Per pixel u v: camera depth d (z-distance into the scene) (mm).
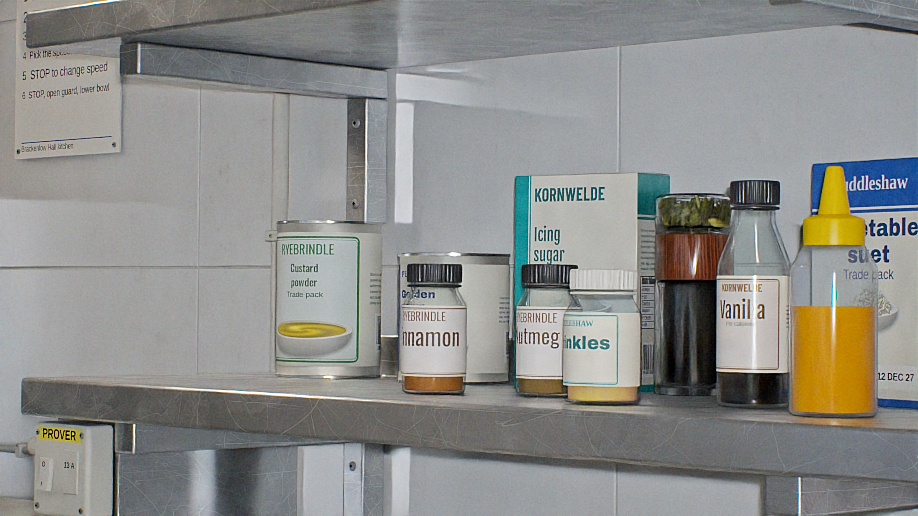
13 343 2584
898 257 1562
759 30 1790
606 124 1931
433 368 1698
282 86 2027
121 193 2438
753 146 1815
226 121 2309
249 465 2164
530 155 1995
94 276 2472
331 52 1983
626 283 1565
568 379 1570
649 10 1673
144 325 2403
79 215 2495
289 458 2202
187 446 1941
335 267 2011
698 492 1849
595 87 1941
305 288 2014
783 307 1531
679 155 1871
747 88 1821
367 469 2102
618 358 1556
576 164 1955
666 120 1882
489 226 2031
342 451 2168
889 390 1567
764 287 1525
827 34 1765
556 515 1963
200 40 1899
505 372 1922
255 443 1999
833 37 1761
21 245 2577
